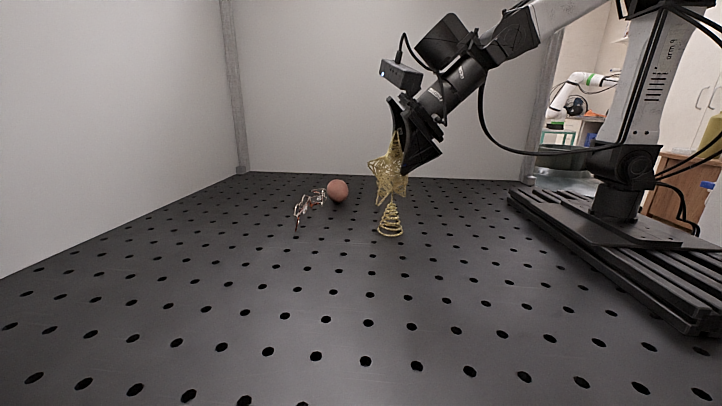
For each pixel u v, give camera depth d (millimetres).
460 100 449
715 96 2050
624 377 263
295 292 376
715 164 1301
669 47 402
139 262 443
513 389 250
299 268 433
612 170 458
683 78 2282
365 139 1000
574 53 3923
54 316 328
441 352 287
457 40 419
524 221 628
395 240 529
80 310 338
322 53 924
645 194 2563
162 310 340
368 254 477
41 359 273
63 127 466
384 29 884
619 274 400
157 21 648
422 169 1013
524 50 406
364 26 887
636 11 428
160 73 663
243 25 922
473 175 1002
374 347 292
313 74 948
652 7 393
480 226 598
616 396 245
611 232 468
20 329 308
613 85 2755
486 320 331
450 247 505
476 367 271
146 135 631
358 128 990
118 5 552
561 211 563
